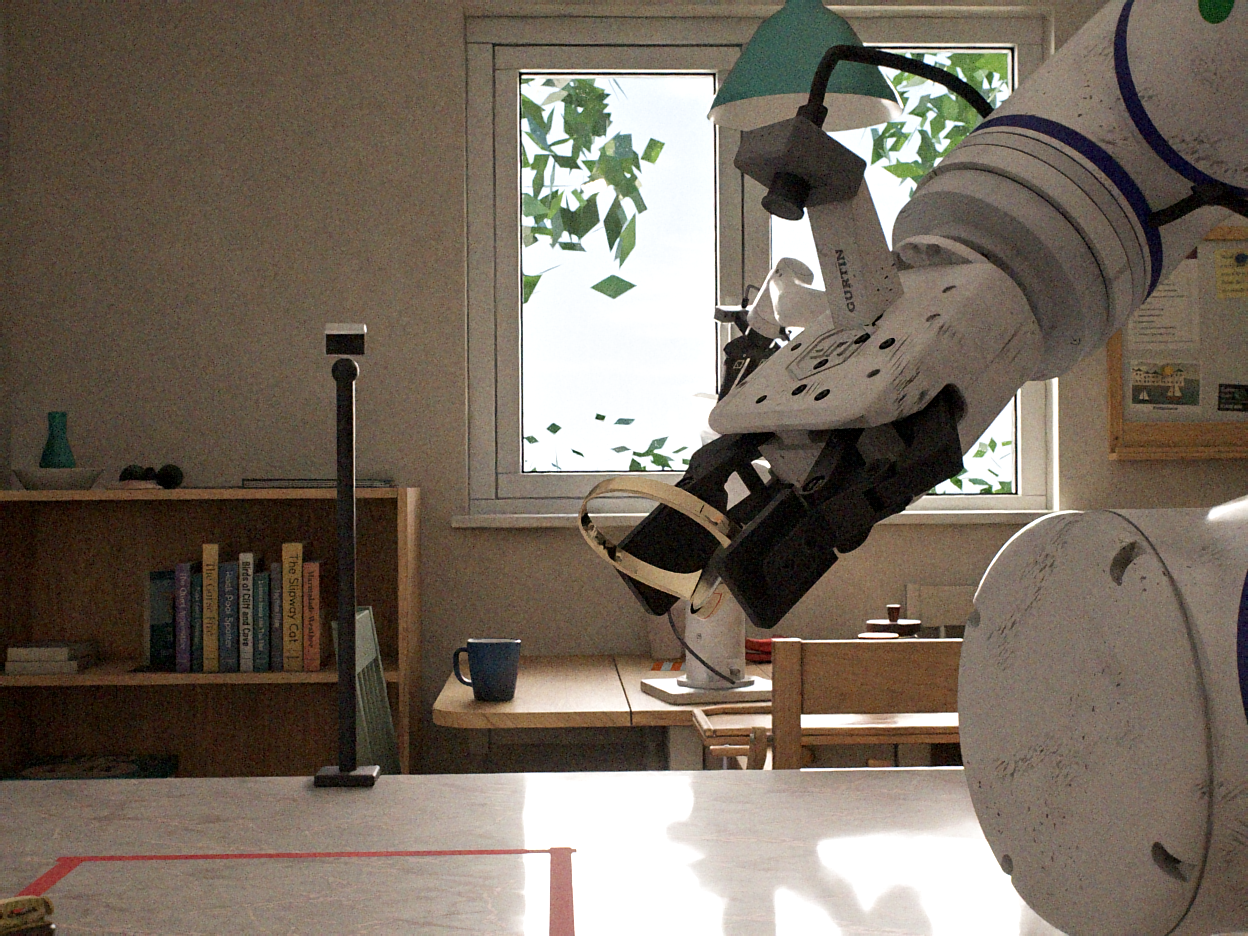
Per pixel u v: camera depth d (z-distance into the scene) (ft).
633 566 2.187
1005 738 2.264
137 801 5.624
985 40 12.227
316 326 11.749
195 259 11.720
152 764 11.071
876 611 11.885
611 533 11.817
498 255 12.119
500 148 12.125
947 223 2.331
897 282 2.242
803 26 9.550
